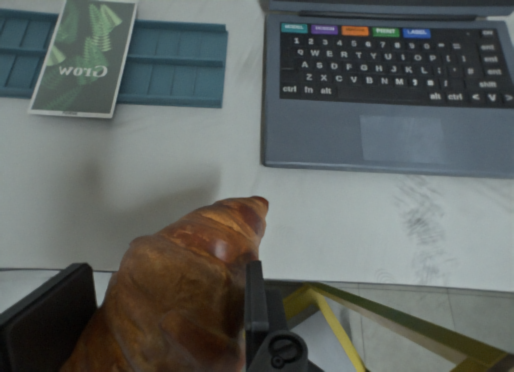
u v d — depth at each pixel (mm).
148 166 291
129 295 93
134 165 292
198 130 306
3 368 74
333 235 272
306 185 288
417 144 286
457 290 1100
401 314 425
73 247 263
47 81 304
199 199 281
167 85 320
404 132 290
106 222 272
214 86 321
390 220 278
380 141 286
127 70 323
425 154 282
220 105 313
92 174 287
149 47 337
